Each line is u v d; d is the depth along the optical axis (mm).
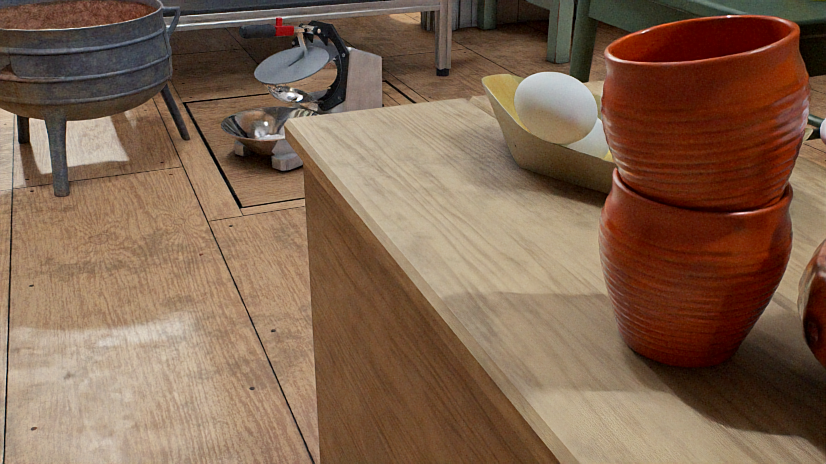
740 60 313
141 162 1834
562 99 527
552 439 341
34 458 1003
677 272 349
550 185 567
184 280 1377
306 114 1897
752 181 333
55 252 1463
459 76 2427
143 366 1165
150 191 1696
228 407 1085
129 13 1892
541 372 379
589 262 471
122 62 1644
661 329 369
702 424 348
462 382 449
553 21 2503
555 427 346
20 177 1758
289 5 2189
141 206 1632
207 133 2001
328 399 758
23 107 1634
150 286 1360
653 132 331
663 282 353
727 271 344
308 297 1329
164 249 1473
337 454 759
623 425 347
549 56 2555
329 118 690
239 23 2162
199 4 2169
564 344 399
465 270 463
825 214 527
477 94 2274
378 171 589
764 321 417
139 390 1118
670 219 345
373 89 1907
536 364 385
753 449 334
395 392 565
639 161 344
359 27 2965
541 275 458
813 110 2146
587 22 1352
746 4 1057
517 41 2788
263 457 1002
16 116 2102
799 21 978
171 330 1245
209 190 1701
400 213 528
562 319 418
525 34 2873
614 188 370
